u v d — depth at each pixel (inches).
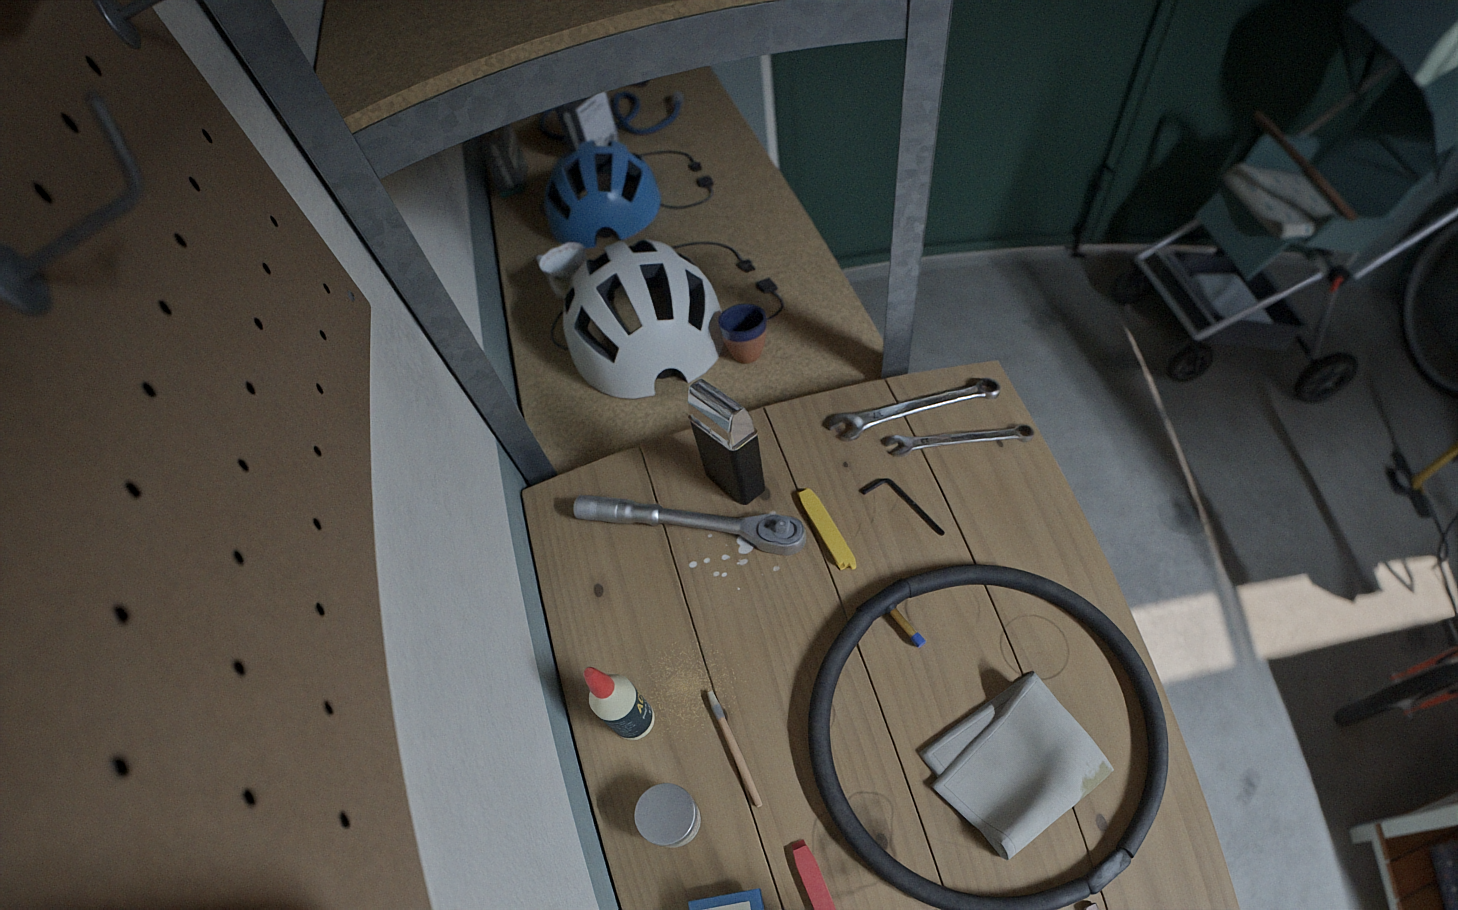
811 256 27.48
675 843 22.99
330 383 9.20
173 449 5.28
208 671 6.00
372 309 12.74
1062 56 35.89
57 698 3.80
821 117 40.93
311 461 8.55
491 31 8.53
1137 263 54.78
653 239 27.60
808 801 24.33
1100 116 42.93
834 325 27.24
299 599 8.07
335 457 9.36
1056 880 24.22
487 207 28.08
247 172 6.07
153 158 4.13
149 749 4.97
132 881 4.54
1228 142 45.38
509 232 27.75
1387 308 63.05
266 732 7.02
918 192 16.43
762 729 24.43
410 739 12.65
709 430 20.96
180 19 4.62
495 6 8.61
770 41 10.12
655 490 24.83
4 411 2.97
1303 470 61.54
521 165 26.81
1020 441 24.92
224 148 5.43
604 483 24.86
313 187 9.44
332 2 8.81
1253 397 61.93
